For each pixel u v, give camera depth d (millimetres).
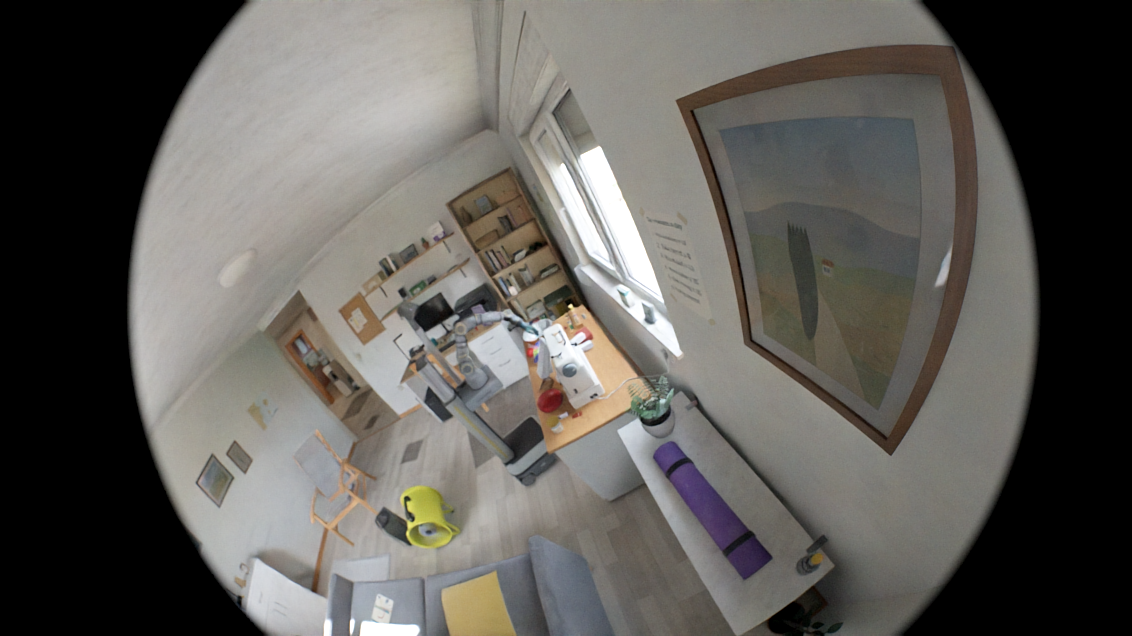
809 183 246
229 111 216
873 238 194
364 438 3583
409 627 715
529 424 2200
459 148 2685
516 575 994
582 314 2142
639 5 276
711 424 1204
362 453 3238
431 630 713
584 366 1352
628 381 1450
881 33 62
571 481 1868
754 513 713
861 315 250
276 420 2190
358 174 1564
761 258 405
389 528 1590
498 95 1595
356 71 591
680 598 913
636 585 1070
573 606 789
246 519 915
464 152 2759
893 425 222
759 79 212
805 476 536
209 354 1192
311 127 679
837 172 201
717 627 685
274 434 2043
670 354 1277
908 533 164
